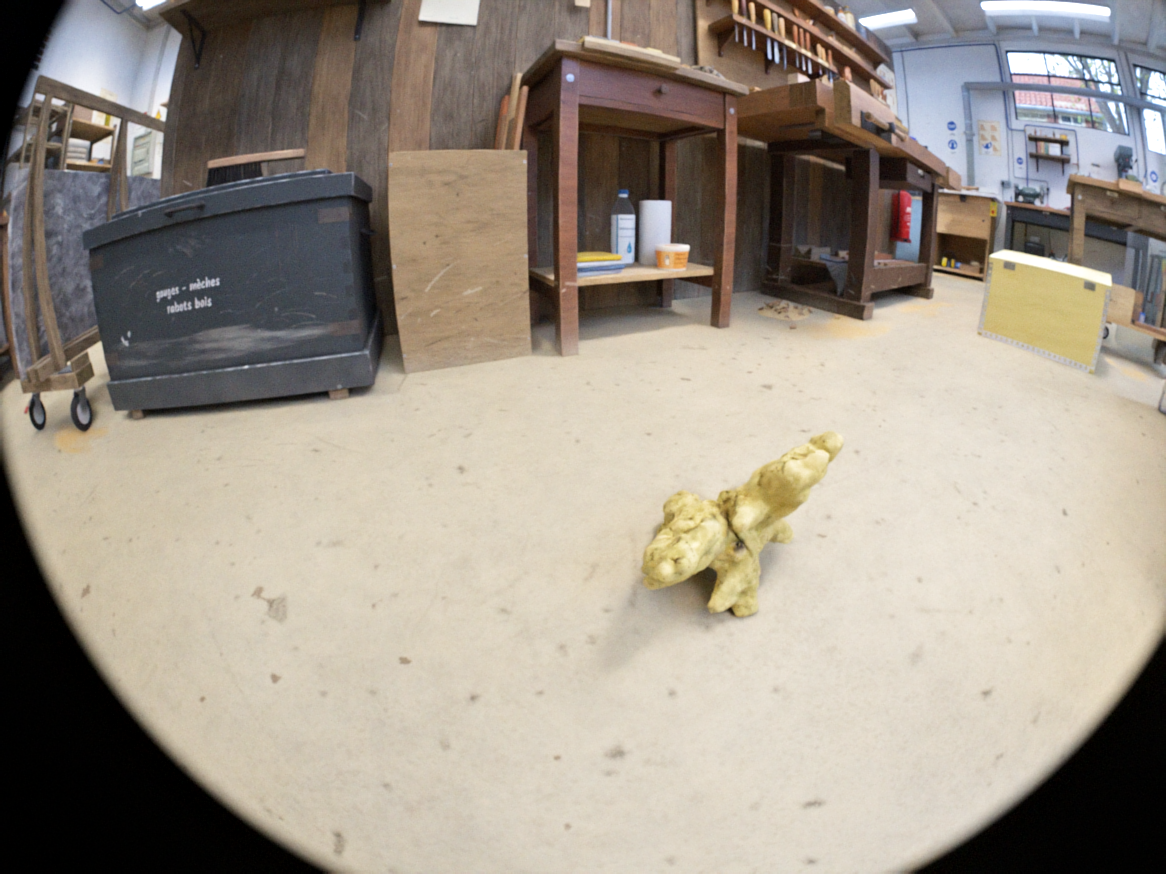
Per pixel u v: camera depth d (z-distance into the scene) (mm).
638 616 328
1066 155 1883
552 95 986
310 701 146
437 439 645
